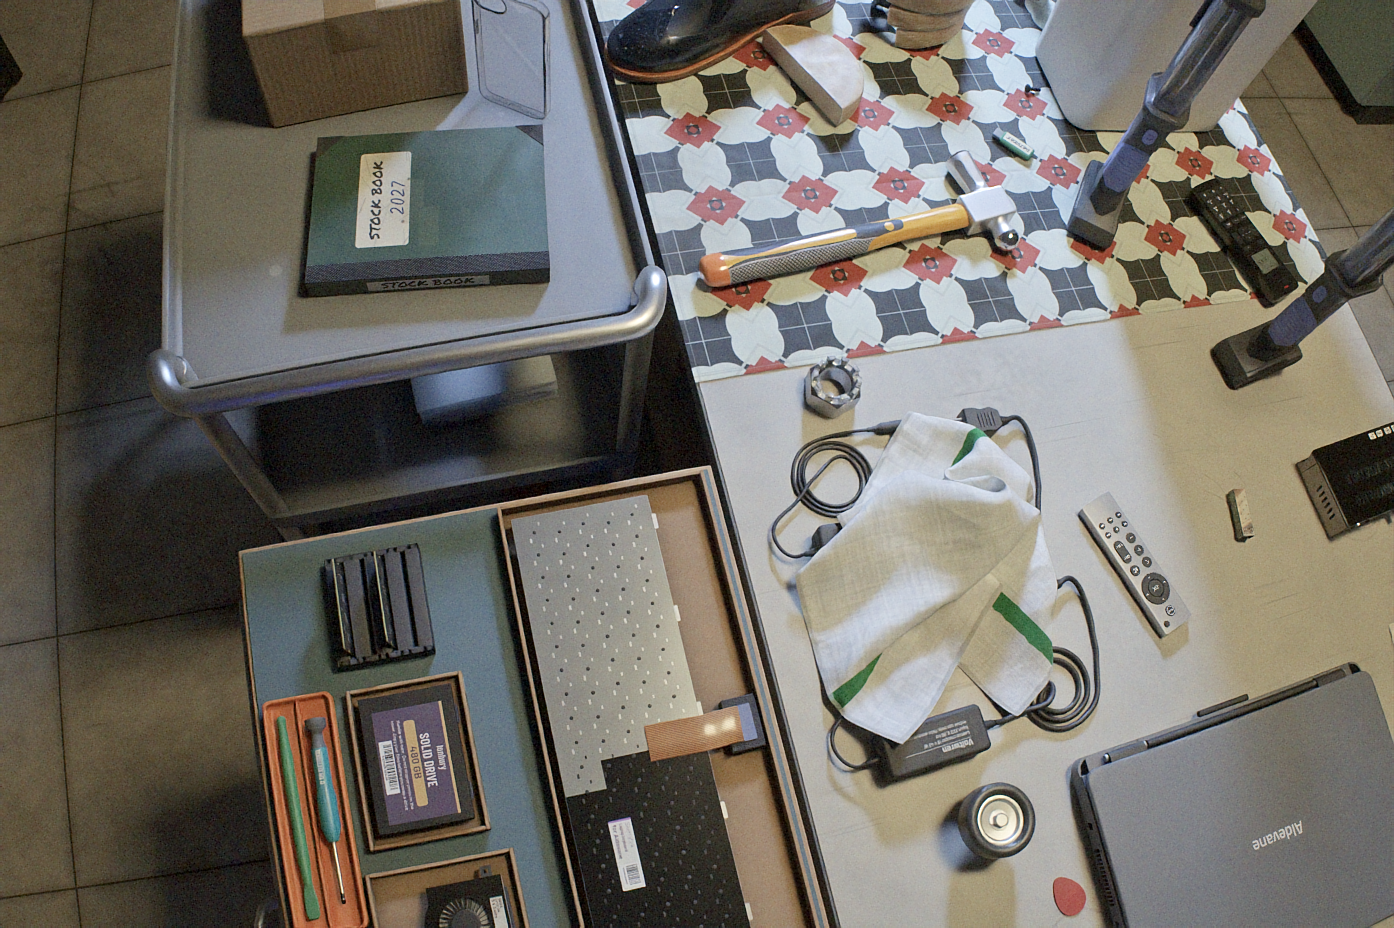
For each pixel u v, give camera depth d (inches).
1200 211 42.19
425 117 37.84
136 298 67.67
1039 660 33.29
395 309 34.52
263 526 62.60
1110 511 35.88
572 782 28.20
